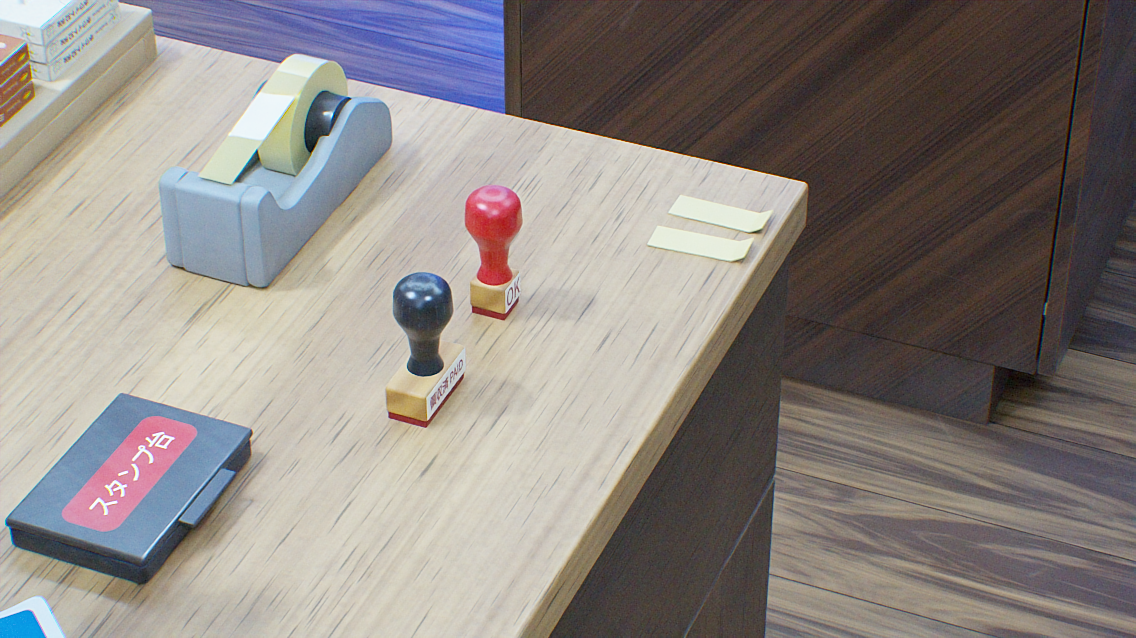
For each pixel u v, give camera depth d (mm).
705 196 1406
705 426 1370
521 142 1449
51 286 1342
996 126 2463
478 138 1452
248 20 3325
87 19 1462
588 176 1422
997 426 2672
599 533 1210
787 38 2500
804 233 2623
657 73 2583
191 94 1490
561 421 1254
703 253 1362
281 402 1266
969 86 2450
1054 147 2451
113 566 1162
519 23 2618
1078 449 2643
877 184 2554
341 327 1314
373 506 1205
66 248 1369
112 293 1337
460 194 1408
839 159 2555
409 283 1225
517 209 1284
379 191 1411
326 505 1205
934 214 2548
